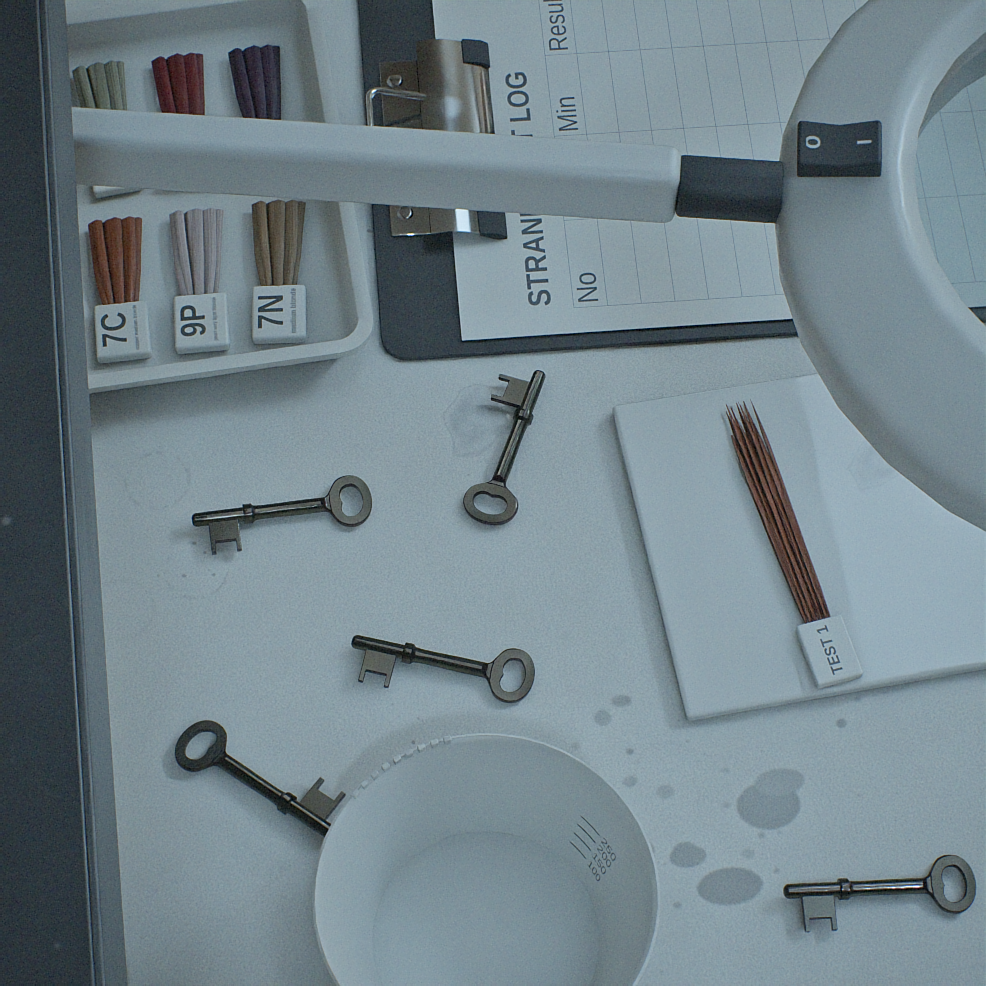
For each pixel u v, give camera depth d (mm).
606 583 1012
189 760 968
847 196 571
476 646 998
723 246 1086
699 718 980
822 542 1014
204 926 941
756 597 1001
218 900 946
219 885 949
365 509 1023
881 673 986
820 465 1031
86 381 364
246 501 1029
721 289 1075
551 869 949
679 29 1144
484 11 1148
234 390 1055
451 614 1005
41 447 334
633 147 579
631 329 1067
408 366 1061
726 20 1147
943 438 545
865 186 570
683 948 938
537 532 1023
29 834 307
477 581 1012
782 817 963
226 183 589
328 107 1100
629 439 1036
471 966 930
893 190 567
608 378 1059
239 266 1081
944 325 550
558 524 1025
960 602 1001
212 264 1074
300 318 1060
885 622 996
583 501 1030
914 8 598
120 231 1082
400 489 1032
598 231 1089
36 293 346
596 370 1060
